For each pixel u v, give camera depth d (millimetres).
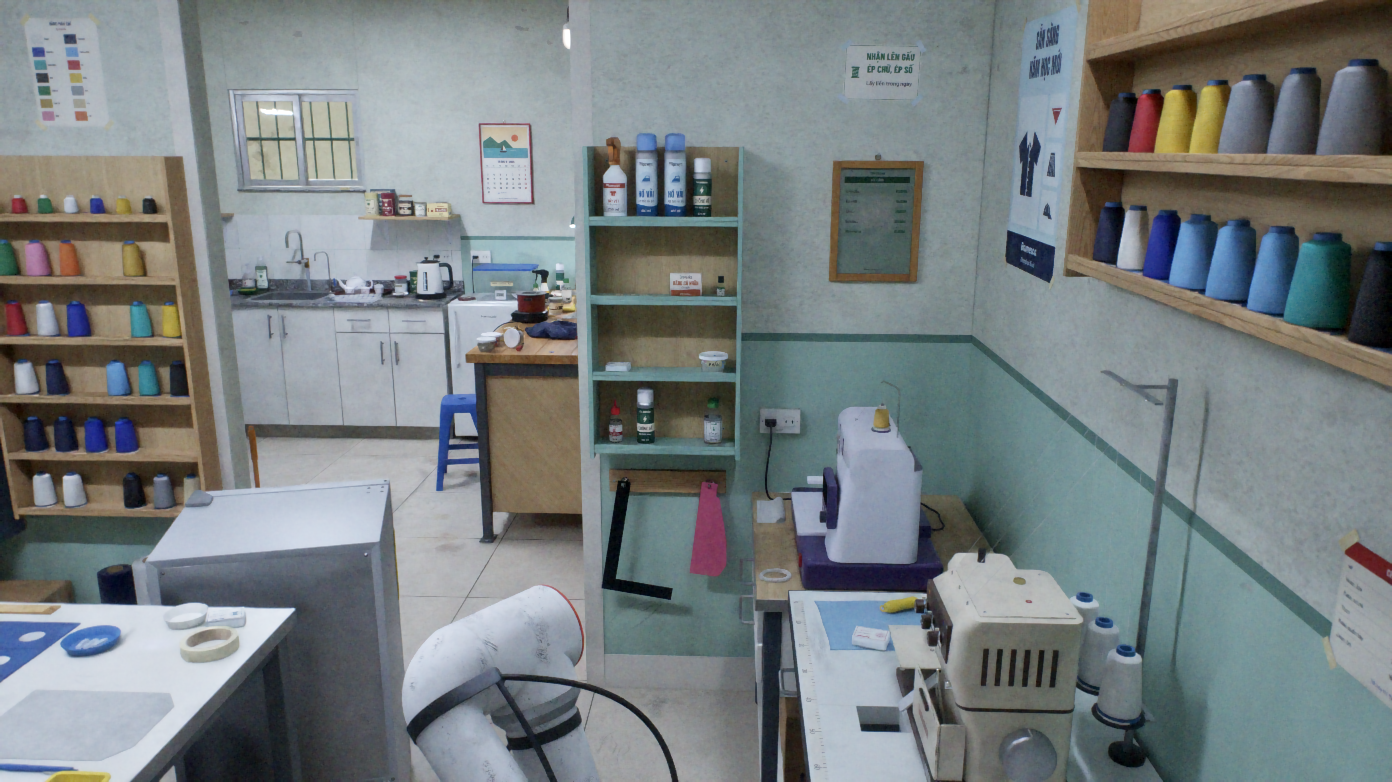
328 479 5268
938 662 1723
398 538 4477
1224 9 1231
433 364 5825
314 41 5866
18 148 2898
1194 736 1487
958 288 2884
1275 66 1270
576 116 2807
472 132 5956
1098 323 1903
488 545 4401
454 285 6172
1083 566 1966
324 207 6104
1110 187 1772
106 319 3005
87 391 3064
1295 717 1221
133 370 3041
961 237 2848
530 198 6031
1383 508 1061
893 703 1761
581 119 2808
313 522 2339
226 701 1796
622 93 2790
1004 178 2586
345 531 2285
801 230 2862
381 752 2352
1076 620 1441
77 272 2929
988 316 2732
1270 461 1286
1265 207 1289
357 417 5925
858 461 2264
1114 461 1813
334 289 6210
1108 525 1838
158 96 2845
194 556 2144
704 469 3051
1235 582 1371
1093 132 1750
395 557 2672
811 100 2773
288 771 2058
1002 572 1597
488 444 4371
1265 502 1297
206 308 2989
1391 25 1045
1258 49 1312
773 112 2785
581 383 2997
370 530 2291
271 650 1921
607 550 3065
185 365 3030
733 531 3097
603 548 3129
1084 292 1981
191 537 2248
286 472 5379
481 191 6039
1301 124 1134
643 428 2923
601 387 2992
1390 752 1045
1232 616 1378
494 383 4320
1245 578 1345
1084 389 1974
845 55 2739
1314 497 1188
